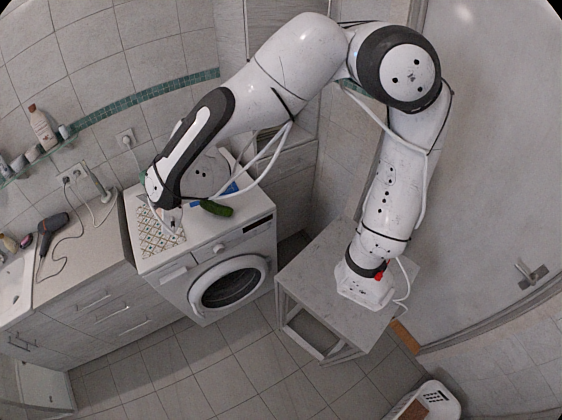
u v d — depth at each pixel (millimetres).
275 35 240
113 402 950
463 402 838
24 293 572
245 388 1128
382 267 606
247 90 273
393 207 387
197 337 1326
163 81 828
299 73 251
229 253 956
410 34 162
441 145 302
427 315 1093
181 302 999
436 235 879
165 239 805
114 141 864
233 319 1419
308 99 298
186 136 306
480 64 419
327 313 658
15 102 430
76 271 687
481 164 578
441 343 998
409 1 423
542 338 393
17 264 687
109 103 740
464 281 803
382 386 1094
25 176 614
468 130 571
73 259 721
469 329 802
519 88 347
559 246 368
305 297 694
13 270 678
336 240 830
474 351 732
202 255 853
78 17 413
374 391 1080
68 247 757
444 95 245
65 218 815
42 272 663
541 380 361
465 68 470
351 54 237
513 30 262
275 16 607
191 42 771
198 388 1108
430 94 204
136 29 598
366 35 203
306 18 213
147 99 840
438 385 867
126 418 897
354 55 228
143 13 566
